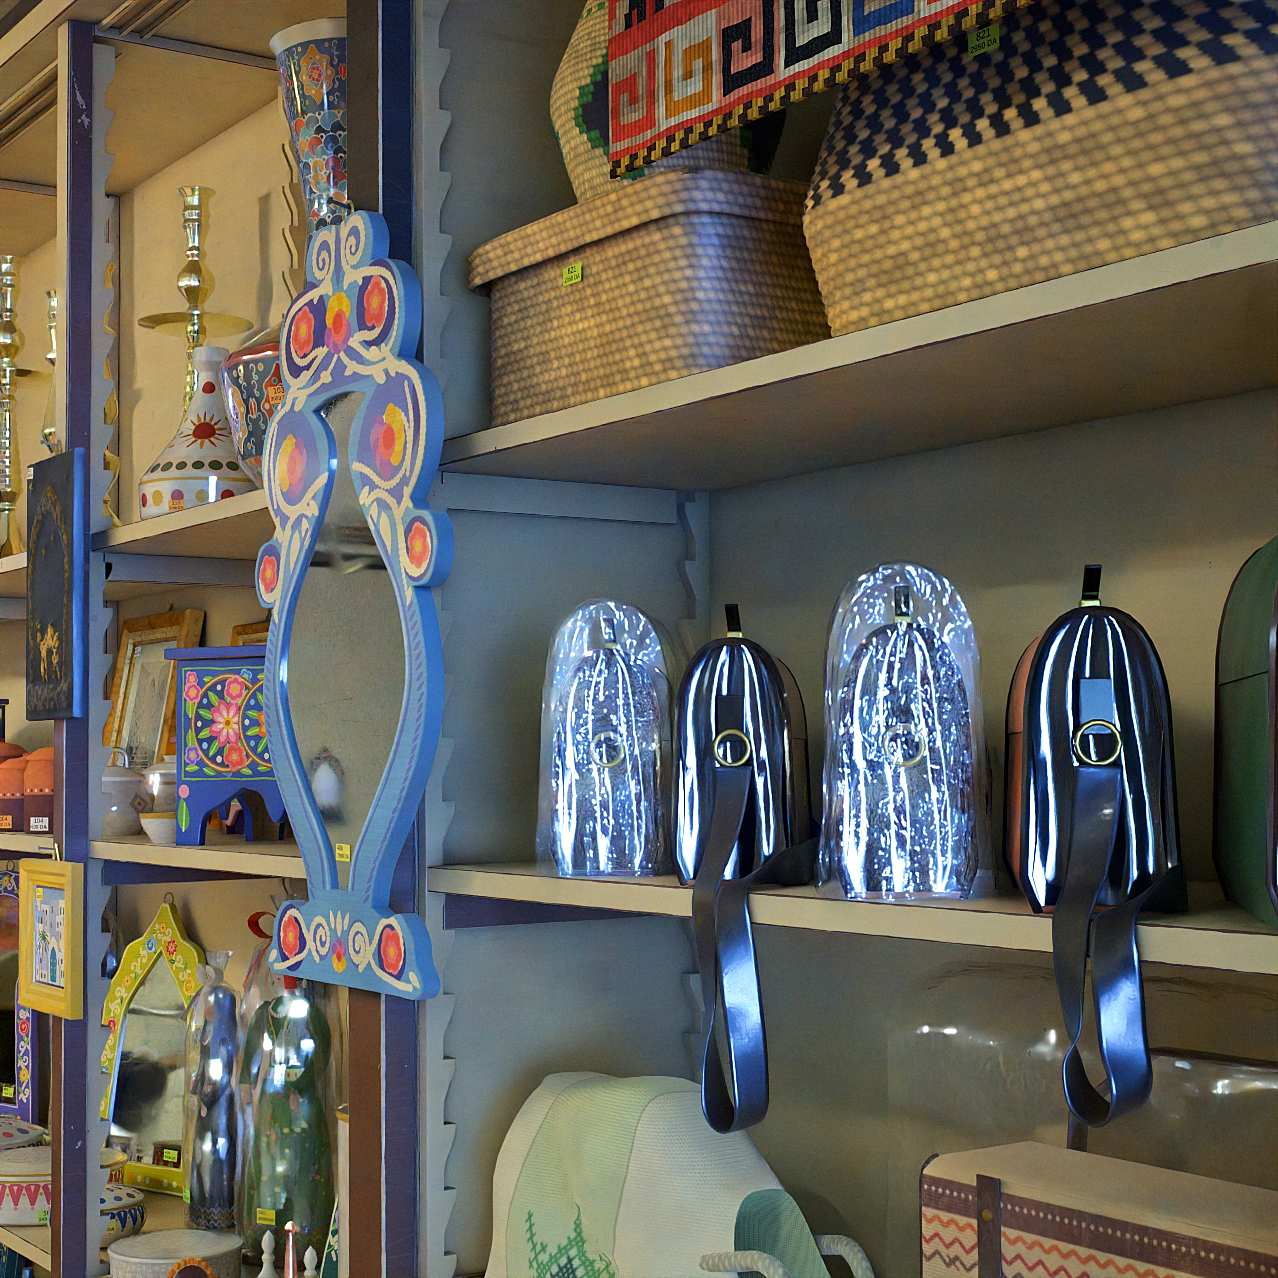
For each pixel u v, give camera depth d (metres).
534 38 1.729
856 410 1.374
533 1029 1.679
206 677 2.055
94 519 2.256
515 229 1.708
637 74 1.315
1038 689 1.096
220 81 2.479
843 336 1.219
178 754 2.067
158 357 2.845
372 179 1.654
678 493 1.788
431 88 1.656
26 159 2.793
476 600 1.669
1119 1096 1.013
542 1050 1.683
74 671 2.171
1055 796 1.096
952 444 1.529
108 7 2.232
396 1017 1.614
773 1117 1.699
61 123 2.275
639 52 1.314
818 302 1.457
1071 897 1.065
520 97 1.718
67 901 2.154
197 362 2.176
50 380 2.882
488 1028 1.655
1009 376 1.255
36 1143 2.702
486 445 1.558
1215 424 1.341
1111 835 1.068
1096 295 1.056
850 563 1.636
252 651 2.020
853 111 1.256
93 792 2.239
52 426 2.643
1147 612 1.384
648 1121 1.449
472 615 1.667
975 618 1.519
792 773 1.339
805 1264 1.407
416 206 1.656
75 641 2.174
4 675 3.360
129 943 2.882
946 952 1.535
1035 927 1.081
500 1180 1.559
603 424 1.428
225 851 1.938
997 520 1.502
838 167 1.260
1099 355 1.191
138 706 2.772
